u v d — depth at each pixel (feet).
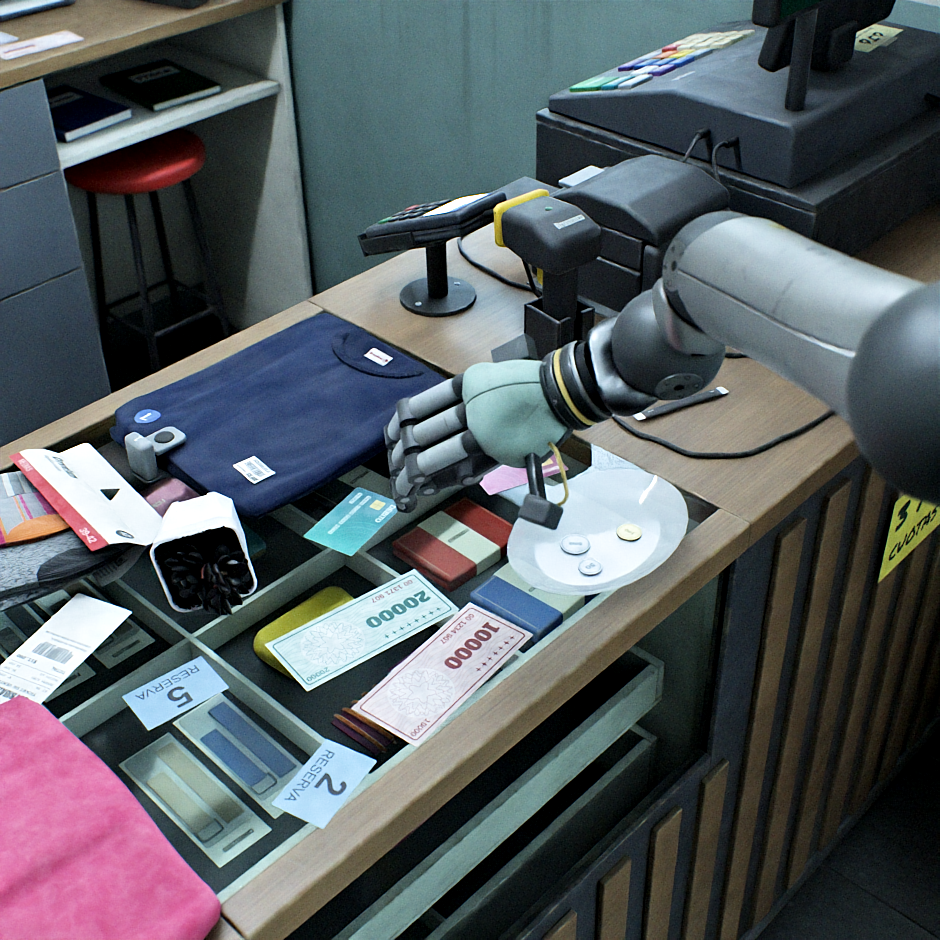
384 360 4.571
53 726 3.190
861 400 1.815
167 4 8.221
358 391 4.374
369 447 4.137
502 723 3.262
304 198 9.568
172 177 8.699
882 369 1.776
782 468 4.093
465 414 3.027
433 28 7.859
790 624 4.575
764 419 4.311
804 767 5.390
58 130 8.165
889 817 6.711
